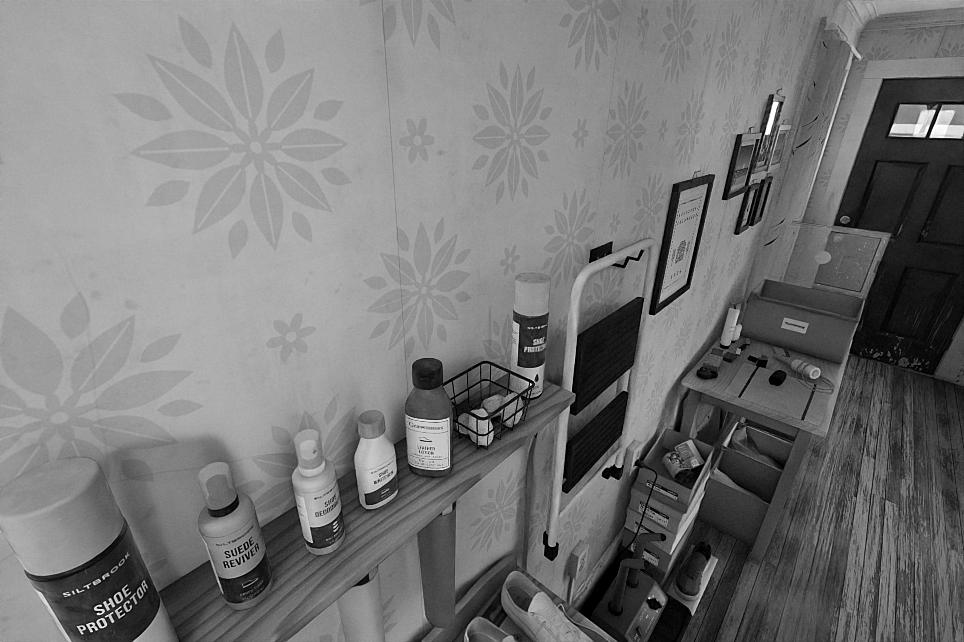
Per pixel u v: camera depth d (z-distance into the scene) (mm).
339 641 712
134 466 412
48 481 313
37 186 313
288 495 554
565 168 810
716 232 1737
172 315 400
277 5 392
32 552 298
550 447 1123
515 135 681
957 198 3076
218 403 455
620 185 997
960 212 3087
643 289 1170
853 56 3009
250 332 458
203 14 355
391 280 579
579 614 997
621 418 1274
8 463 345
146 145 352
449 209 621
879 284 3487
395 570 772
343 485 597
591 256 981
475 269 701
